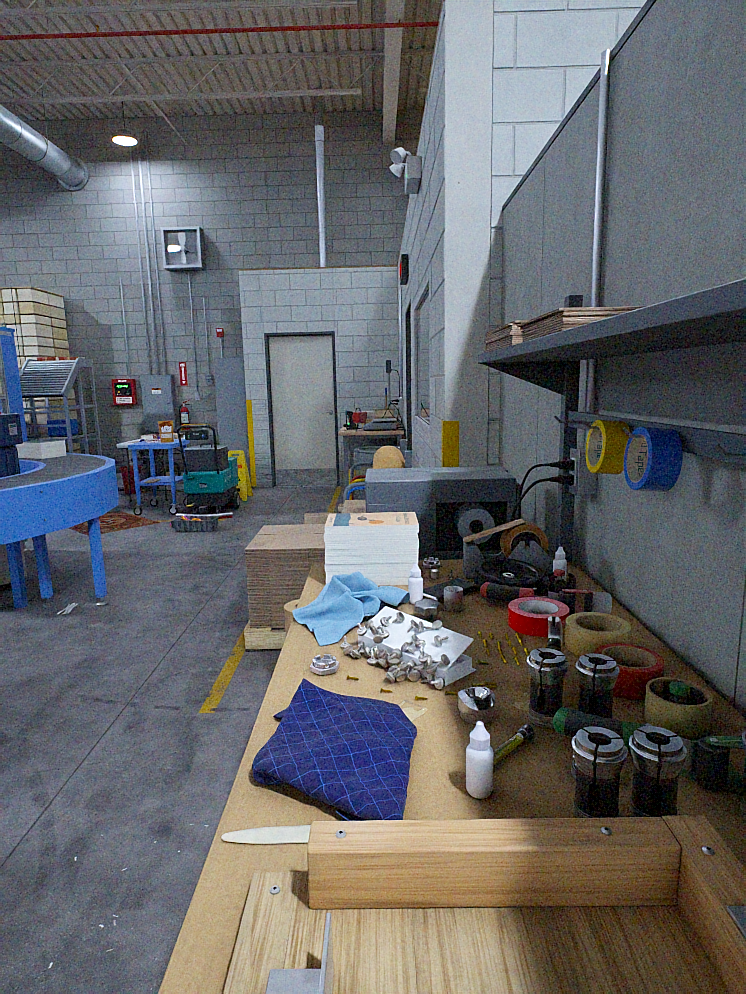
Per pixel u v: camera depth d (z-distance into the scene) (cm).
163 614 380.1
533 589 132.8
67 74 799.4
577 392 157.2
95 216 955.3
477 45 245.8
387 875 54.6
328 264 964.7
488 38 245.3
